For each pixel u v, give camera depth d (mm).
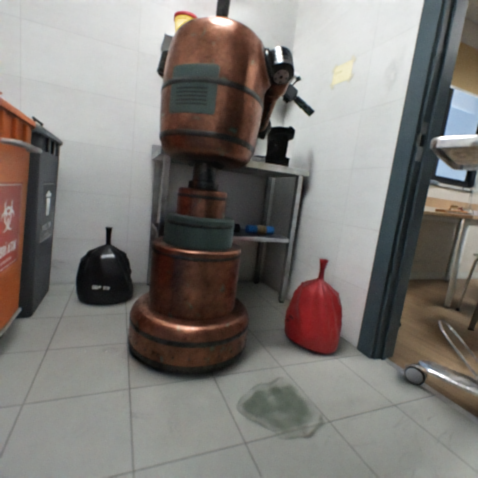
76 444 737
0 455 686
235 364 1165
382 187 1330
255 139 1118
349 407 989
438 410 1026
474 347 1576
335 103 1655
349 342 1468
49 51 1584
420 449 845
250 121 1038
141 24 1723
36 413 818
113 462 701
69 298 1614
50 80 1609
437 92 1155
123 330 1332
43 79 1596
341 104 1609
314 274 1753
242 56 973
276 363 1206
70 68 1633
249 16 1949
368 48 1449
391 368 1268
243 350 1200
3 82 1535
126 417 840
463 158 1061
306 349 1349
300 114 1977
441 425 953
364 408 993
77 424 797
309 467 747
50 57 1590
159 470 694
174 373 1065
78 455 708
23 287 1308
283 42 2071
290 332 1397
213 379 1056
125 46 1713
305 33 1970
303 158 1919
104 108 1731
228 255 1097
